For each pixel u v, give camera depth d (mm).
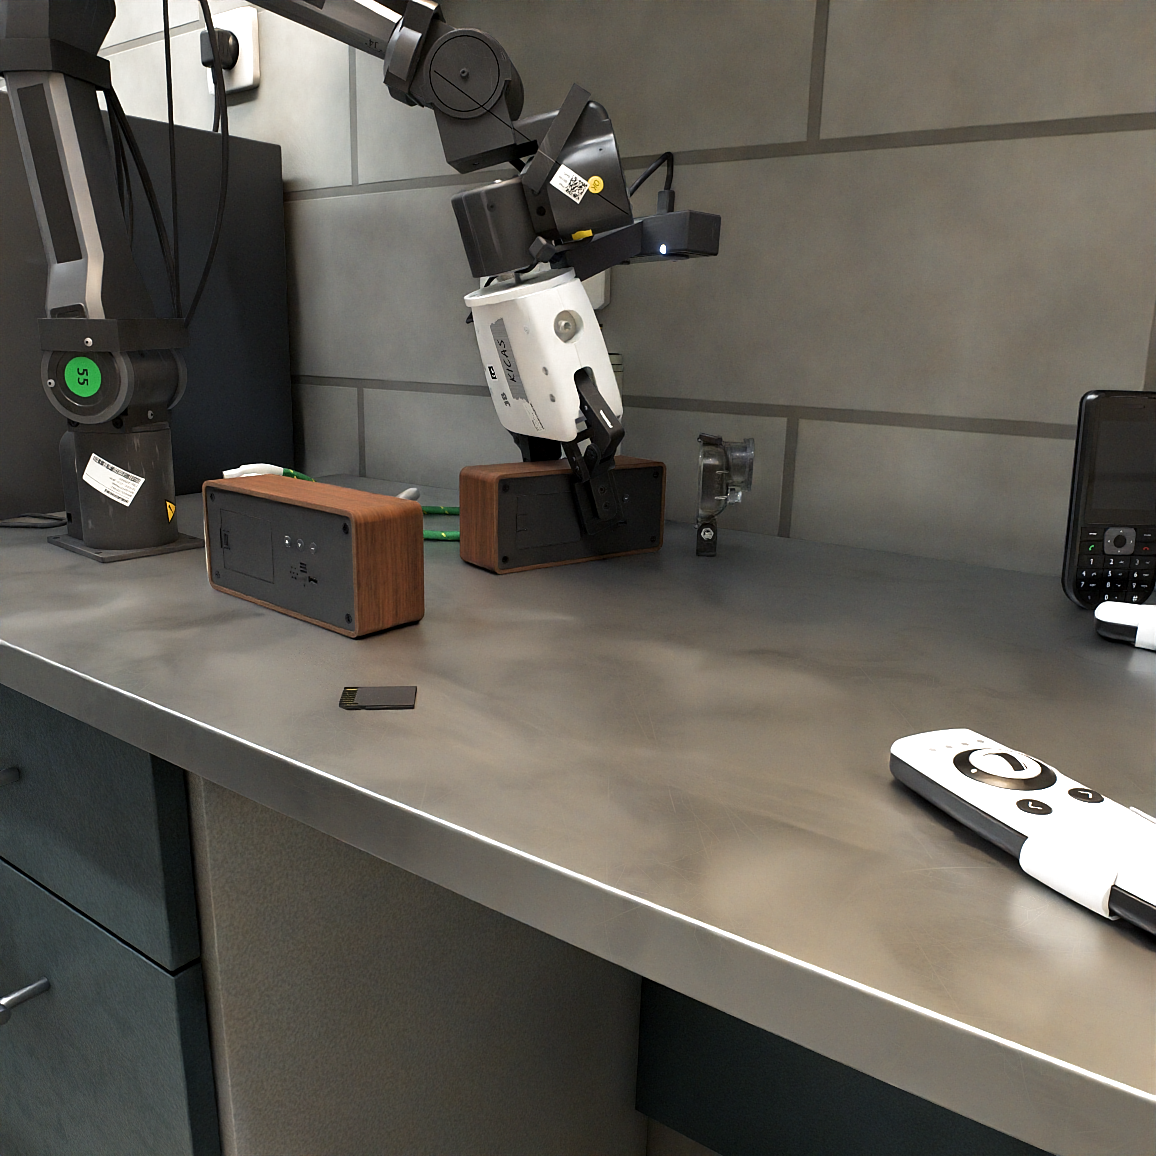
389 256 987
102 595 566
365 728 385
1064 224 635
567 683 441
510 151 596
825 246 730
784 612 565
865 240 712
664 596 594
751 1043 860
